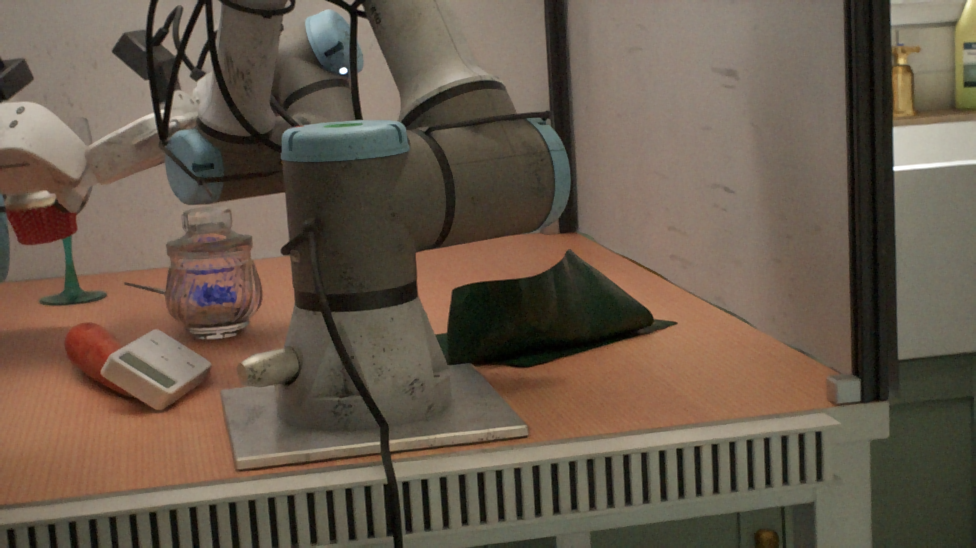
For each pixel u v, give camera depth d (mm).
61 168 1426
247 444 1130
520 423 1141
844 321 1242
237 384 1342
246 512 1061
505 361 1353
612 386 1262
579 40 1936
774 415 1160
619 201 1821
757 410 1170
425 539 1132
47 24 1865
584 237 1965
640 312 1425
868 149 1147
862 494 1195
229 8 1288
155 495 1069
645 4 1665
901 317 2203
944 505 2288
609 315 1405
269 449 1115
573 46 1961
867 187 1146
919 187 2175
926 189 2177
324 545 1075
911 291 2199
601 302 1407
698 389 1238
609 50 1801
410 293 1179
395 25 1266
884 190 1150
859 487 1193
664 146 1642
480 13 1965
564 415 1188
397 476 1078
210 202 1357
